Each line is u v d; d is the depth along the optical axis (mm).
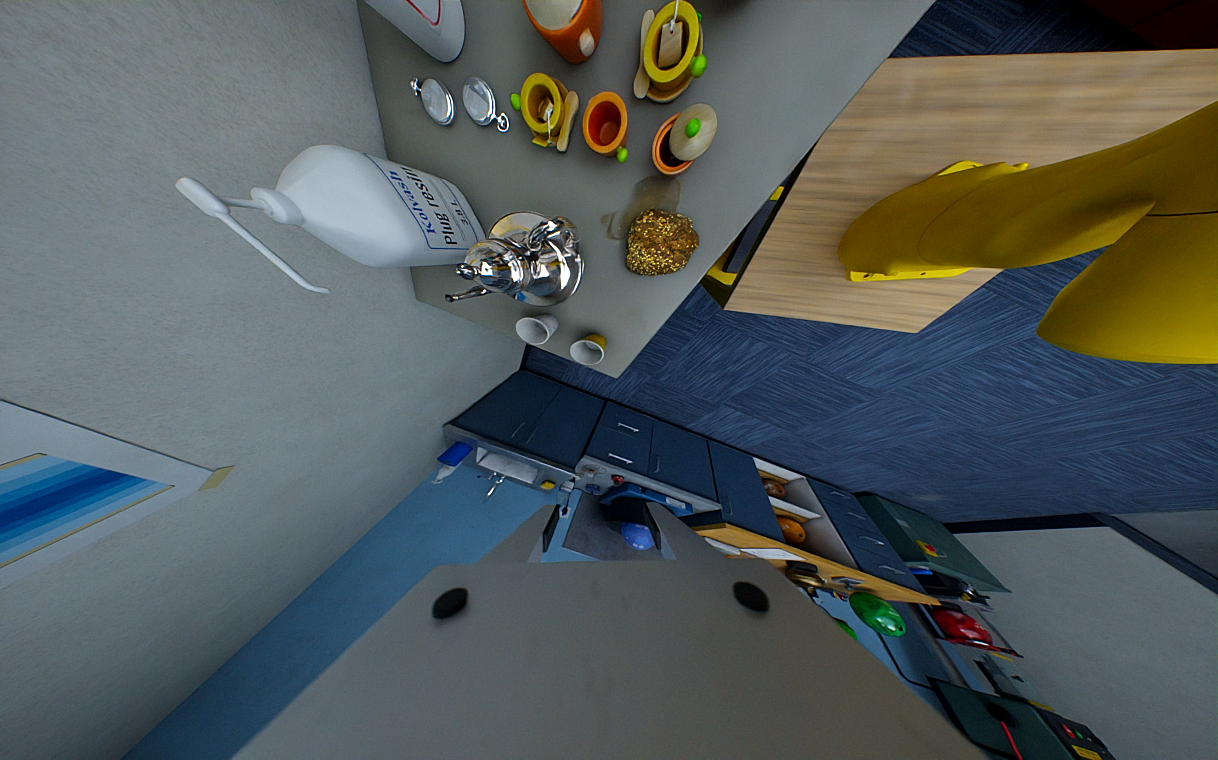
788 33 222
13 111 178
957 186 272
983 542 1876
